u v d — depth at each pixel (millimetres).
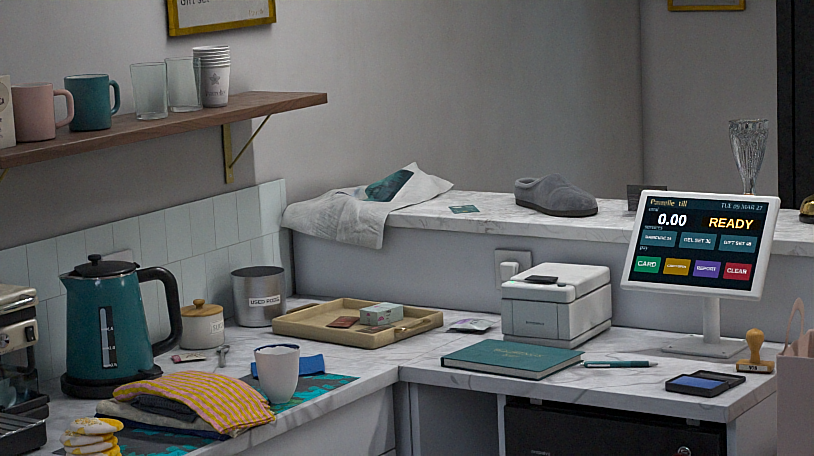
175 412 2806
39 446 2764
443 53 4269
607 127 5032
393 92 4096
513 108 4572
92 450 2604
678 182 5195
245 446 2812
